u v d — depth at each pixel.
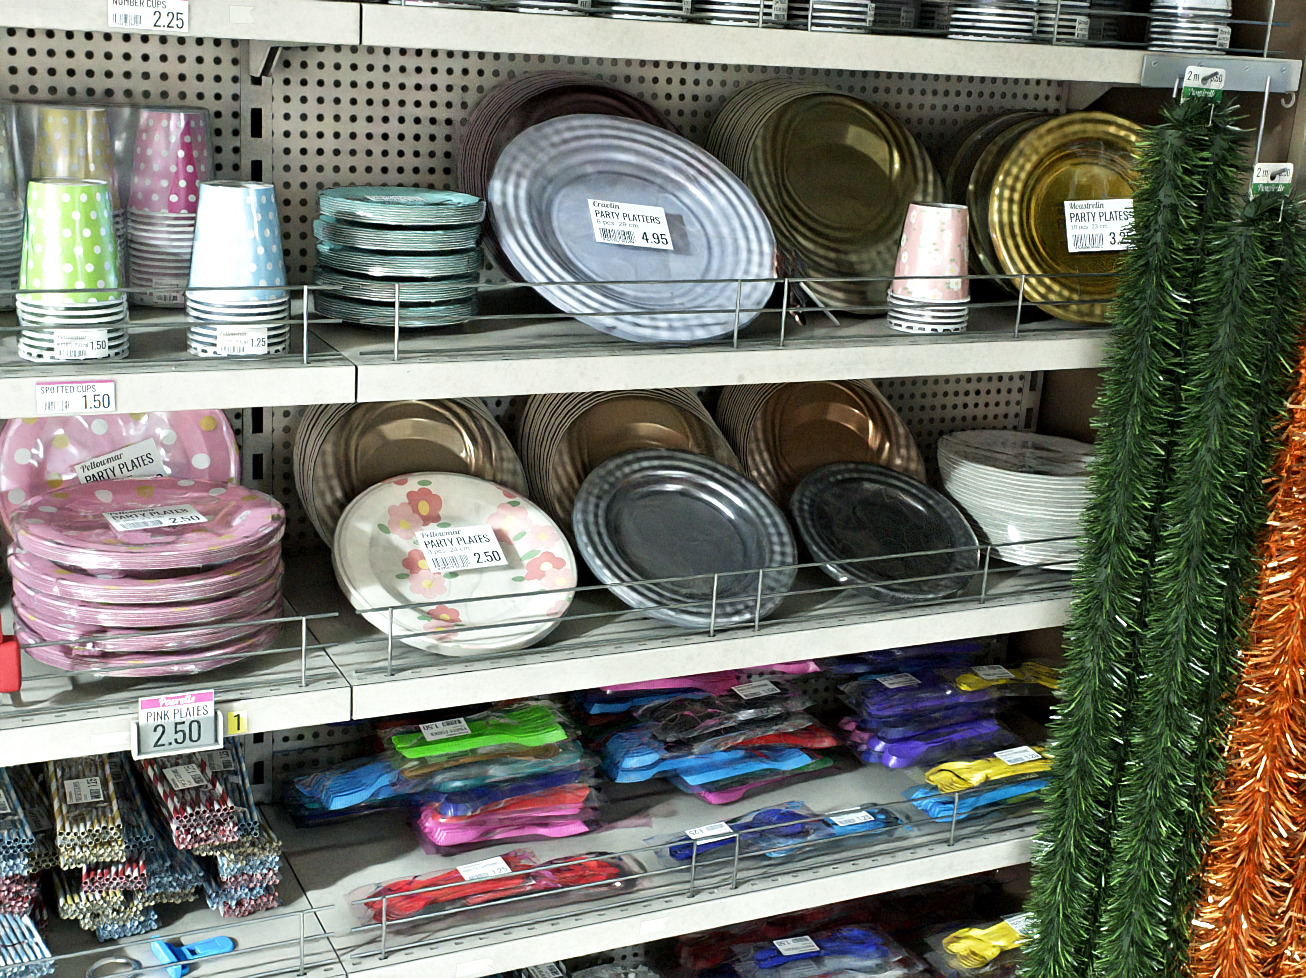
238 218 1.307
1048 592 1.777
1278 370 1.652
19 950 1.427
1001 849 1.822
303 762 1.808
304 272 1.656
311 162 1.628
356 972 1.504
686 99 1.786
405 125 1.659
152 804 1.700
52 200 1.252
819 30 1.492
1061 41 1.640
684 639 1.577
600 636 1.571
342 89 1.621
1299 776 1.701
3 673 1.296
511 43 1.320
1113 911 1.813
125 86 1.533
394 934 1.569
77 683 1.393
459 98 1.676
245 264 1.315
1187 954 1.816
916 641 1.684
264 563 1.433
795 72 1.835
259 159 1.605
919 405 2.041
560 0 1.370
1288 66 1.681
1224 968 1.781
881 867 1.752
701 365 1.481
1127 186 1.771
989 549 1.713
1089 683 1.736
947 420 2.067
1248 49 1.682
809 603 1.696
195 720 1.355
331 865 1.685
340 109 1.626
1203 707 1.723
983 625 1.718
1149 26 1.926
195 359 1.299
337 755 1.824
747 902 1.682
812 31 1.437
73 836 1.452
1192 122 1.594
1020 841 1.832
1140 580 1.730
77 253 1.262
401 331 1.483
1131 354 1.643
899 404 2.027
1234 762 1.712
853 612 1.661
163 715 1.342
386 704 1.438
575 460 1.714
